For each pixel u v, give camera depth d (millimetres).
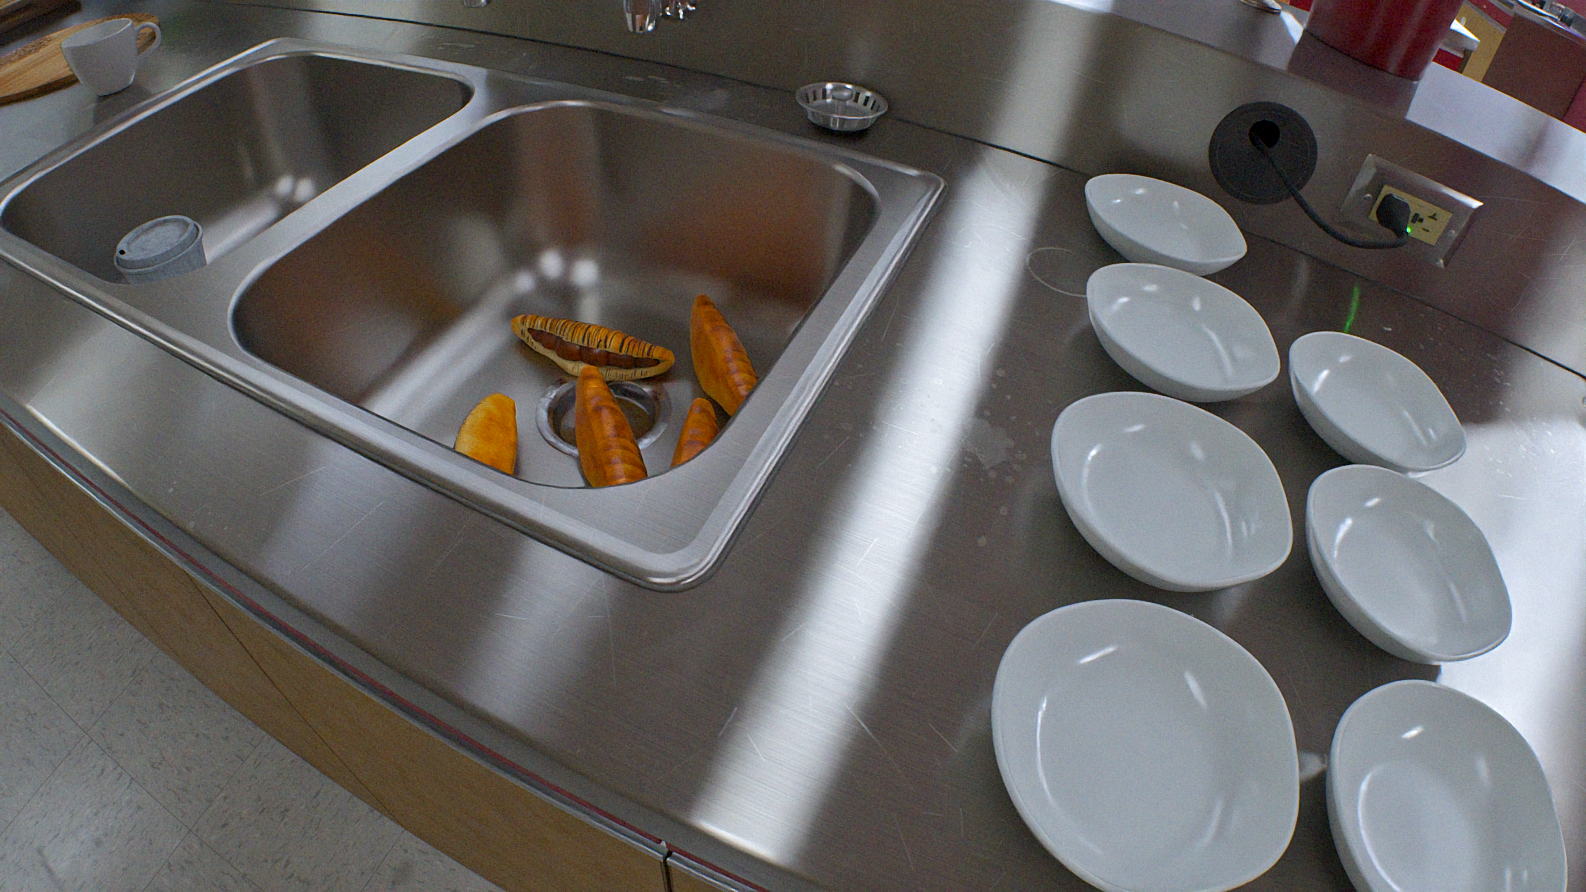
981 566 381
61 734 1075
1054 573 381
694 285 788
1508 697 339
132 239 645
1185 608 371
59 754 1051
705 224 745
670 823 293
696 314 732
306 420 407
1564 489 460
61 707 1108
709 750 308
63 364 423
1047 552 389
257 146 835
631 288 805
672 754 305
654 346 718
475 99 702
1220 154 620
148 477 370
